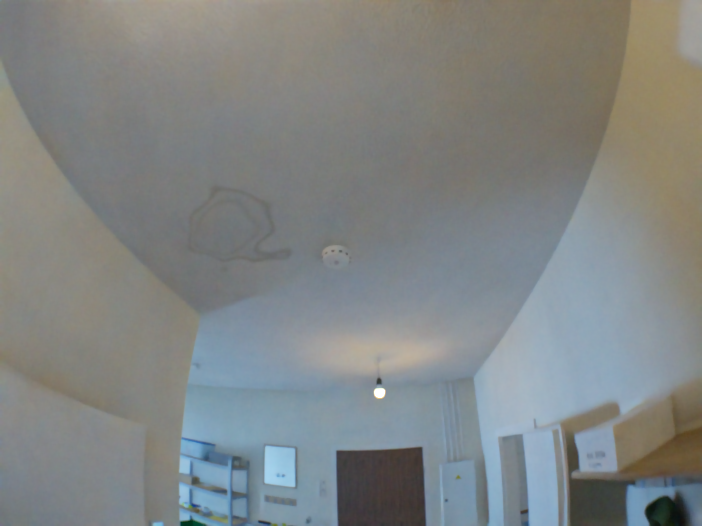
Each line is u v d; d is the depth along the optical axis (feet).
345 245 3.576
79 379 2.169
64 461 1.216
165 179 2.553
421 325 5.620
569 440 3.092
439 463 8.387
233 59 1.702
